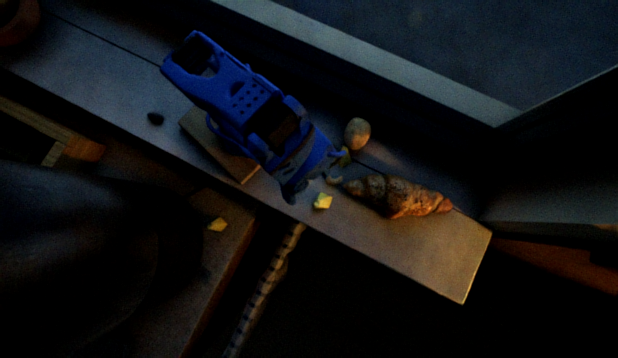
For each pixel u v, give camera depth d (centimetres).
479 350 133.3
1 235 23.1
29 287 24.4
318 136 34.3
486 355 132.9
